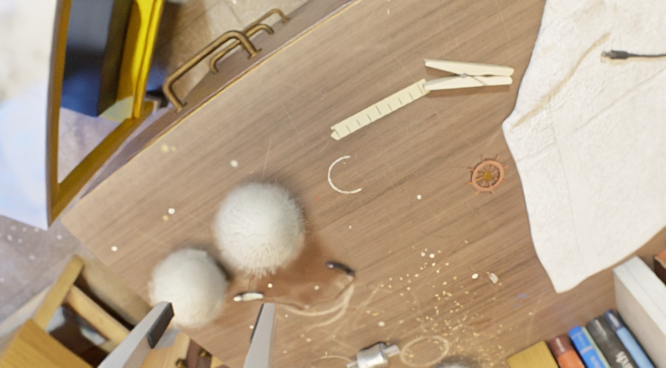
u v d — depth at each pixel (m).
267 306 0.207
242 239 0.303
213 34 0.971
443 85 0.305
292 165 0.342
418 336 0.465
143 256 0.381
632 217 0.395
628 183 0.371
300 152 0.337
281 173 0.345
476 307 0.447
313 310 0.429
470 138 0.340
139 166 0.333
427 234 0.388
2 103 0.421
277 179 0.348
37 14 0.376
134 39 0.756
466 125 0.334
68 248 1.268
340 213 0.369
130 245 0.373
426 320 0.451
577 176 0.362
